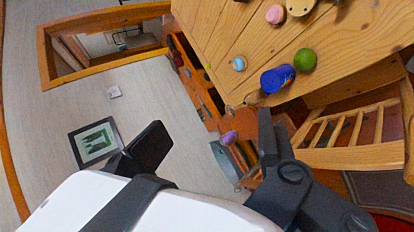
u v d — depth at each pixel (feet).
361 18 0.784
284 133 0.209
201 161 4.804
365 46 0.838
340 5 0.866
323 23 1.029
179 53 4.312
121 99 4.611
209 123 4.703
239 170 3.839
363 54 0.871
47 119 3.661
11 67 3.562
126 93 4.728
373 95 2.283
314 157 1.326
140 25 17.136
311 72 1.288
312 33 1.138
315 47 1.166
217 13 2.051
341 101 2.900
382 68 1.266
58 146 3.567
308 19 1.115
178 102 5.239
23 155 3.095
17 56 3.737
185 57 4.232
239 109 2.401
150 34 13.914
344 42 0.956
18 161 2.975
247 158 4.114
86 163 3.645
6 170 2.639
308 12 1.088
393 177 2.126
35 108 3.606
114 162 0.263
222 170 4.681
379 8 0.645
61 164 3.455
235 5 1.715
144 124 4.600
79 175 0.175
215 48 2.466
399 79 1.156
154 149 0.342
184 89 5.492
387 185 2.270
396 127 1.990
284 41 1.394
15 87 3.489
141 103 4.788
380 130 0.975
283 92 1.660
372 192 2.661
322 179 4.049
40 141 3.414
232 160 3.865
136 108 4.680
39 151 3.325
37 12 4.428
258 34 1.624
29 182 2.944
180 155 4.649
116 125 4.308
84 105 4.165
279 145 0.192
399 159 0.616
